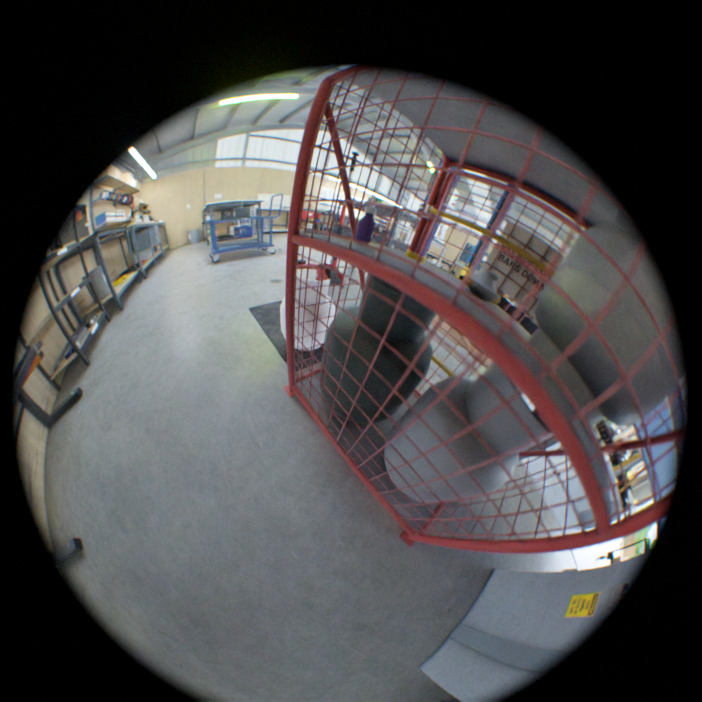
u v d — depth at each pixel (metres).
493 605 0.233
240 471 0.469
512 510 0.568
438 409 0.308
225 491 0.420
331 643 0.208
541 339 0.154
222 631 0.148
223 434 0.517
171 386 0.544
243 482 0.453
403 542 0.449
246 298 1.048
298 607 0.274
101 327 0.544
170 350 0.641
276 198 3.136
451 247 5.967
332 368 0.424
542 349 0.151
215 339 0.754
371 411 0.474
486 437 0.248
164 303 0.863
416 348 0.369
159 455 0.392
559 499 0.396
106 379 0.412
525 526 0.518
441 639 0.213
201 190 1.597
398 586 0.356
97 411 0.322
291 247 0.263
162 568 0.197
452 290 0.179
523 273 0.257
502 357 0.116
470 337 0.134
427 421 0.320
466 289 0.265
